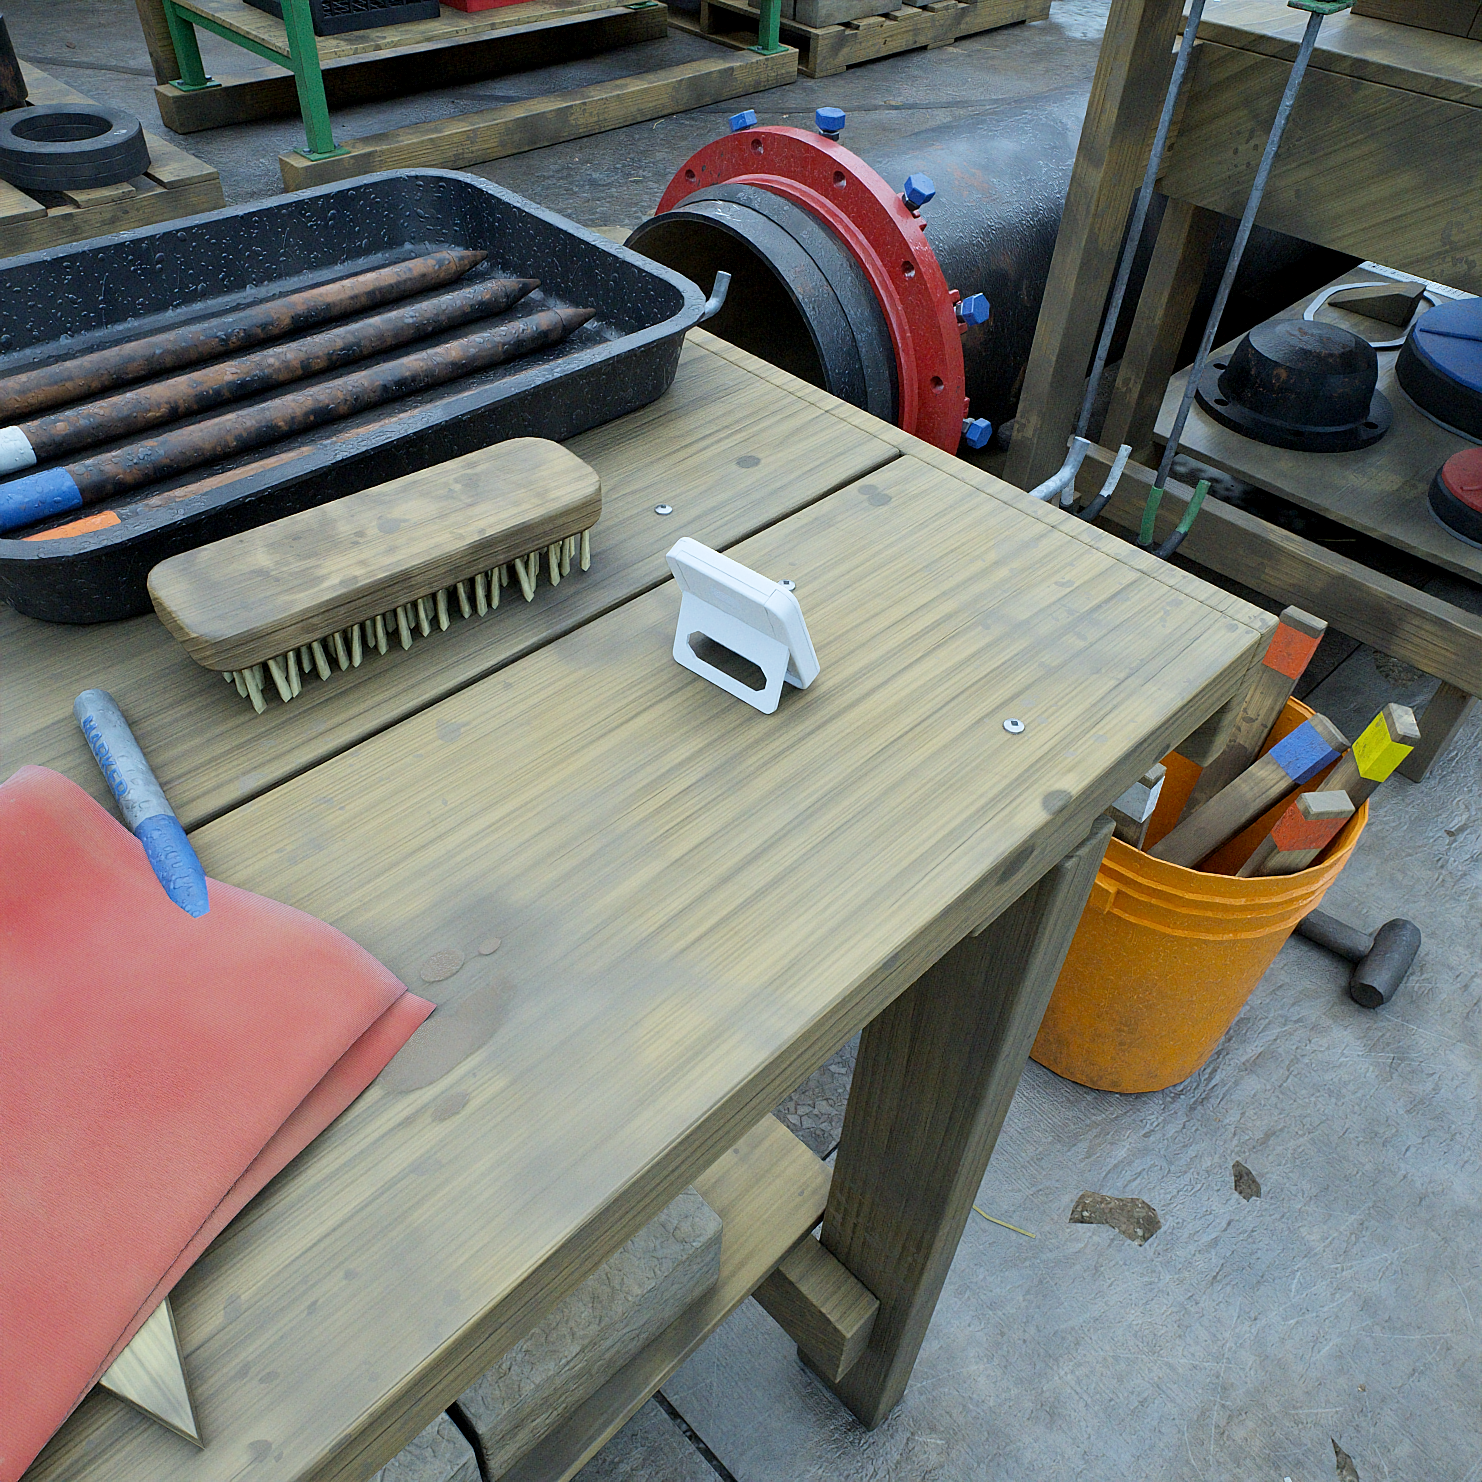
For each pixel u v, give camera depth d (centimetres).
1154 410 176.5
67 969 38.8
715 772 48.4
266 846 44.5
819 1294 91.5
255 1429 30.9
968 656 54.5
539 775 47.8
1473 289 131.0
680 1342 86.7
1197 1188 123.1
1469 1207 123.4
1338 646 188.6
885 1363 96.3
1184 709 53.8
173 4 305.6
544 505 53.4
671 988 40.9
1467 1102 132.0
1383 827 161.0
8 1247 32.8
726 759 49.0
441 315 72.2
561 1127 37.1
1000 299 165.1
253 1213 34.8
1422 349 188.0
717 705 51.3
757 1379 107.9
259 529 51.0
